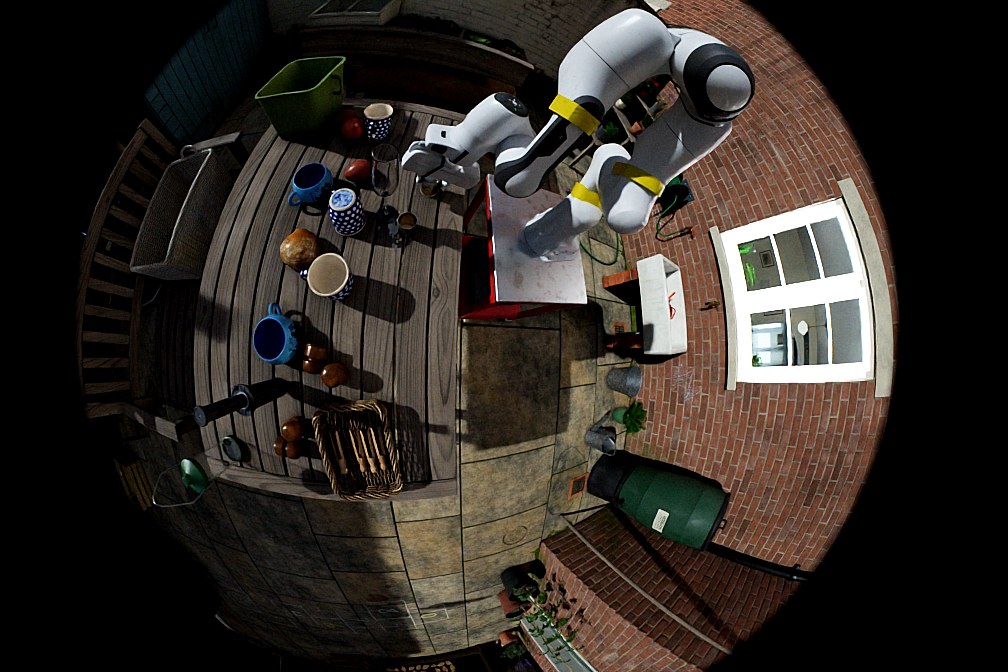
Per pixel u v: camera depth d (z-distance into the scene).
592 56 0.132
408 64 0.827
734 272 0.970
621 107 1.365
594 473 1.560
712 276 1.162
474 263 1.006
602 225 1.943
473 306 0.807
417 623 0.764
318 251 0.402
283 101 0.225
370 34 0.607
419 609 0.831
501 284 0.623
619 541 1.134
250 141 0.720
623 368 1.632
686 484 0.887
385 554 0.892
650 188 0.296
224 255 0.300
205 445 0.214
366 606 0.672
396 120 0.504
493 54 0.948
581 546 1.199
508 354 1.385
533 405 1.423
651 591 0.500
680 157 0.217
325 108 0.337
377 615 0.668
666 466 1.322
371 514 0.930
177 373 0.311
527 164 0.312
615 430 1.760
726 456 0.841
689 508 0.719
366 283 0.456
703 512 0.623
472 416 1.256
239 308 0.317
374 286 0.461
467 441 1.227
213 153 0.259
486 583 1.105
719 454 0.904
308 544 0.691
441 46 0.860
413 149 0.363
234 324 0.309
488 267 1.031
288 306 0.376
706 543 0.464
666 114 0.186
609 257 1.916
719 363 1.084
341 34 0.512
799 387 0.428
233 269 0.310
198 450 0.474
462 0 0.596
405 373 0.470
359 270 0.449
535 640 0.765
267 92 0.193
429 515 1.066
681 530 0.661
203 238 0.368
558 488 1.456
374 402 0.408
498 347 1.364
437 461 0.473
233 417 0.283
